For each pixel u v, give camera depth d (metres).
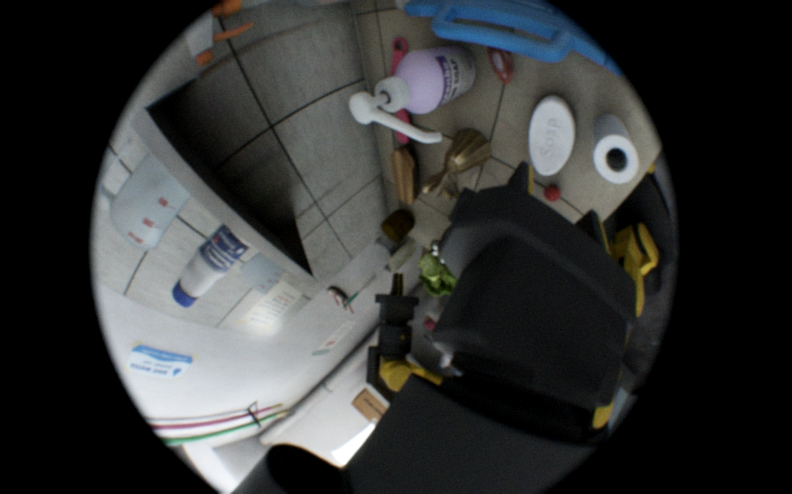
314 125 0.294
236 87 0.165
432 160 0.354
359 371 1.640
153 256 0.181
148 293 0.187
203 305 0.306
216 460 0.463
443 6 0.084
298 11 0.134
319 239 0.486
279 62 0.181
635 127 0.066
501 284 0.052
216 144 0.194
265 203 0.315
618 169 0.084
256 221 0.287
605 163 0.090
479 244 0.074
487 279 0.057
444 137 0.293
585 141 0.133
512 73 0.136
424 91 0.153
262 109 0.215
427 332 1.626
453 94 0.177
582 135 0.131
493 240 0.068
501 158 0.244
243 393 0.636
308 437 1.333
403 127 0.128
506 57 0.123
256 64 0.162
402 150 0.347
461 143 0.242
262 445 1.151
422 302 1.883
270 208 0.329
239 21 0.096
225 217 0.145
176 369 0.290
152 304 0.199
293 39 0.167
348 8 0.169
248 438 1.103
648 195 0.312
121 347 0.130
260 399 0.815
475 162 0.253
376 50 0.231
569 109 0.116
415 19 0.153
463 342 0.051
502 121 0.202
